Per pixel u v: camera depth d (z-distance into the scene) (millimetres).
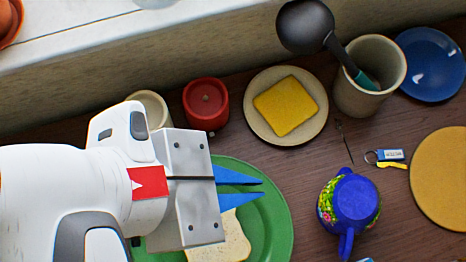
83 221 454
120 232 476
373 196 865
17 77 866
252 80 1031
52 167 458
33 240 432
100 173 497
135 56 917
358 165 1004
